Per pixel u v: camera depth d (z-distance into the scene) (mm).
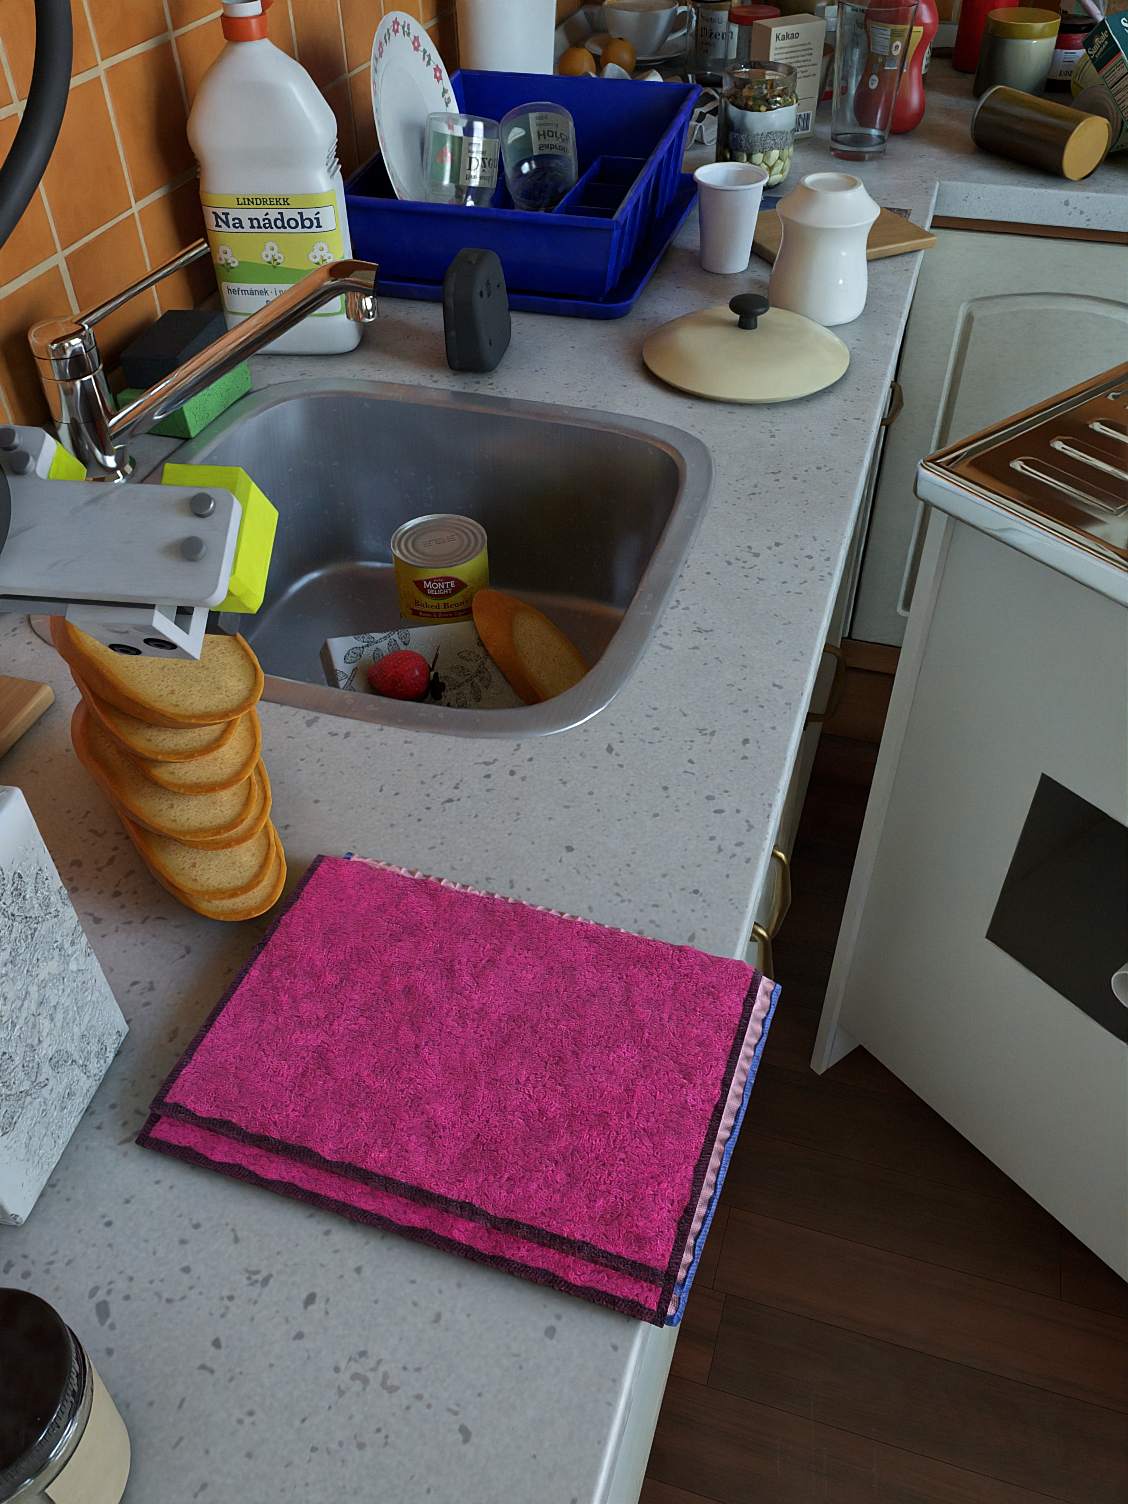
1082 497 896
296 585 1084
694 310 1120
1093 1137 1164
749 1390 1241
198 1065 523
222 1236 480
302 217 982
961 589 1007
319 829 643
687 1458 1196
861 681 1881
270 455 1014
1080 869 1596
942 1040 1292
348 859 619
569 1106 505
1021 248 1405
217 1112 506
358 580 1102
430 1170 485
